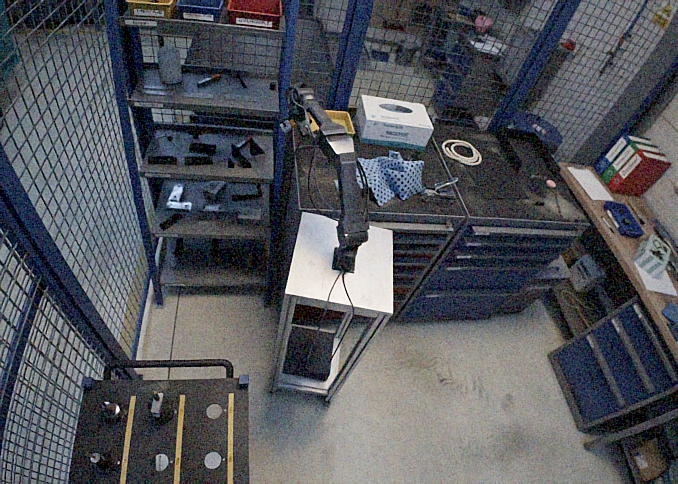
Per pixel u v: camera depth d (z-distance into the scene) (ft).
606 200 7.078
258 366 6.518
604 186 7.436
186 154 5.577
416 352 7.328
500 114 6.597
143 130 5.882
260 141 6.131
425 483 5.822
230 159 5.559
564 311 7.945
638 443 6.218
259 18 4.160
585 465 6.445
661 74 6.146
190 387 3.594
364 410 6.410
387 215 4.856
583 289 8.263
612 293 8.279
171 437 3.270
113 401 3.314
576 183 7.220
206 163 5.502
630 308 5.996
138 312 6.243
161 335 6.487
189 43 13.417
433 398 6.795
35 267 2.923
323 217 4.387
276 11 4.588
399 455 6.038
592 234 8.910
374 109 5.564
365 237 3.720
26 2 11.352
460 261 6.038
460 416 6.670
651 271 5.864
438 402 6.764
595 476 6.328
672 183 6.860
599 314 8.110
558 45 9.043
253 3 4.470
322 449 5.871
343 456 5.865
